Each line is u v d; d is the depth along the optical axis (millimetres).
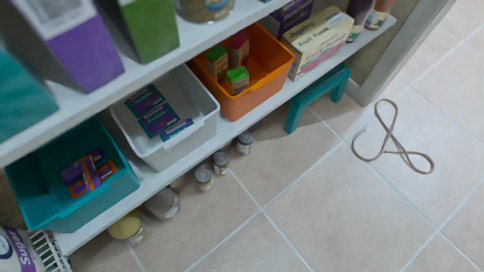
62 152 700
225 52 697
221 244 1019
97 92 351
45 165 684
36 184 615
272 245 1018
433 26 929
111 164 677
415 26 889
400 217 1064
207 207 1080
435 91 1332
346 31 766
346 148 1195
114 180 549
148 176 676
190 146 670
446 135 1225
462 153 1186
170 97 776
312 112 1276
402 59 1007
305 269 981
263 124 1247
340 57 850
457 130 1236
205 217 1063
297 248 1013
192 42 390
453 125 1248
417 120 1259
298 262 992
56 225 536
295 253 1005
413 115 1271
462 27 1528
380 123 1251
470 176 1139
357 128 1241
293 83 804
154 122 726
